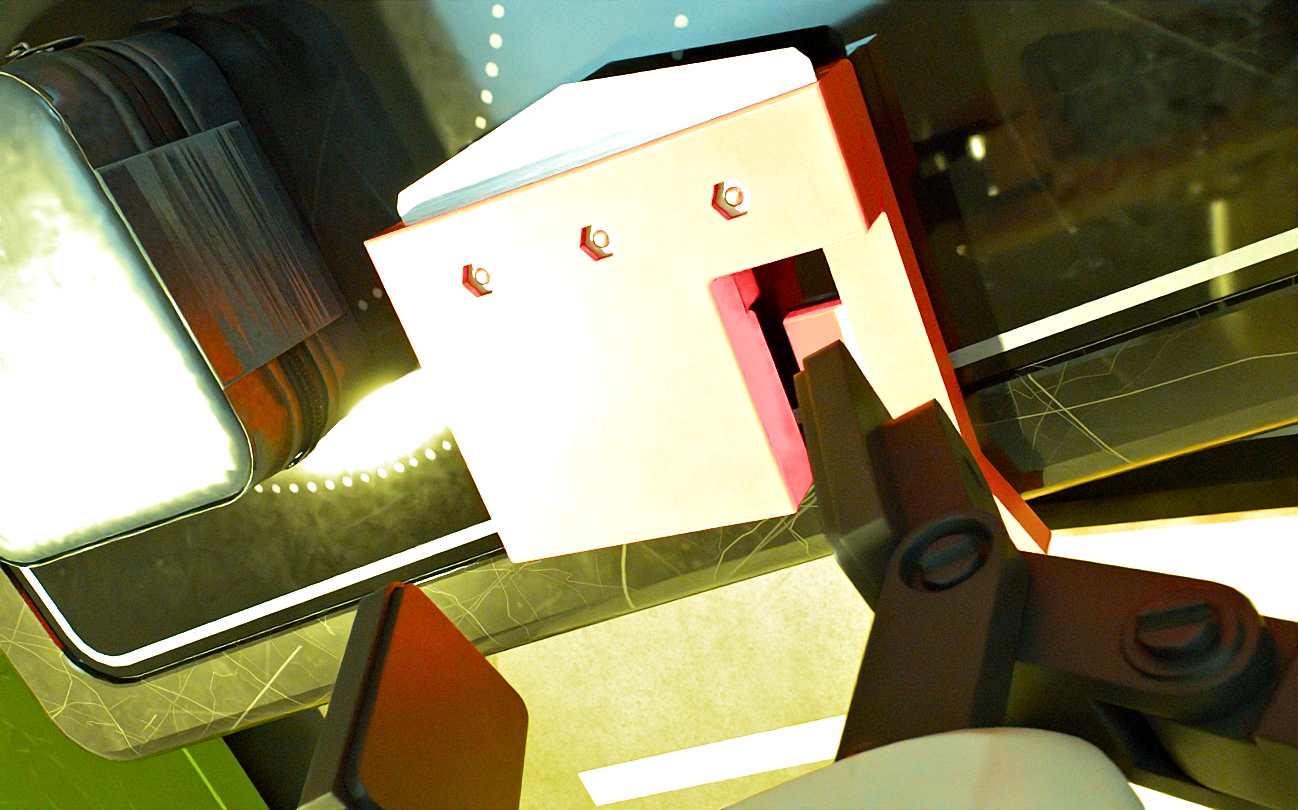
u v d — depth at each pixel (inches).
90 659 16.32
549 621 13.17
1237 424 9.79
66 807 57.70
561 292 10.47
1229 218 9.25
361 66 11.37
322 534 13.94
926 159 9.85
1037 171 9.59
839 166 9.18
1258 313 9.38
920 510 5.51
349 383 12.29
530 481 11.40
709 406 10.39
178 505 11.63
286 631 14.71
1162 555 11.23
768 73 9.55
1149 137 9.22
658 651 60.09
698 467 10.68
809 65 9.42
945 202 9.93
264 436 11.23
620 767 64.03
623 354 10.50
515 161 10.64
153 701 16.10
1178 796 4.60
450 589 13.48
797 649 57.05
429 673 6.91
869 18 9.59
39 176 10.54
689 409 10.48
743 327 10.33
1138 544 11.27
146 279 10.67
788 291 10.72
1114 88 9.18
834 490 5.41
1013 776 3.64
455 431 11.49
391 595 7.13
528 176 10.66
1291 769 4.01
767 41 9.93
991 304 10.13
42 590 16.09
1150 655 4.29
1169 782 4.57
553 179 10.08
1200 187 9.24
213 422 11.01
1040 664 4.53
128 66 11.12
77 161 10.42
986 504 5.84
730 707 59.85
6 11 12.58
